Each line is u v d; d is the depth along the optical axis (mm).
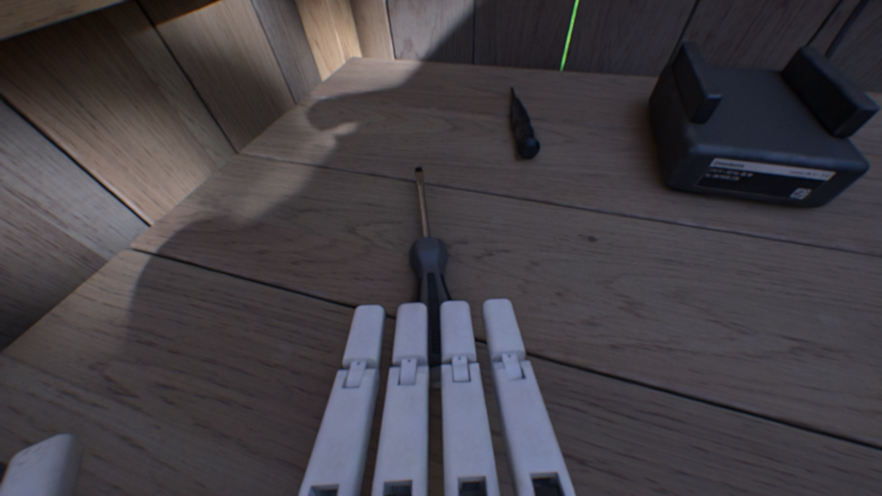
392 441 94
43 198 267
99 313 235
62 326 229
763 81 306
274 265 256
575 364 196
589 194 290
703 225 260
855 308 208
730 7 385
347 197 304
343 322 220
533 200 291
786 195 254
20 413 192
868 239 242
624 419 174
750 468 158
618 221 267
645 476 158
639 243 251
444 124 380
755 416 178
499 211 282
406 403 105
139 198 333
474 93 427
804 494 151
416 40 520
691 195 282
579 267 239
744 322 206
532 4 440
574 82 433
